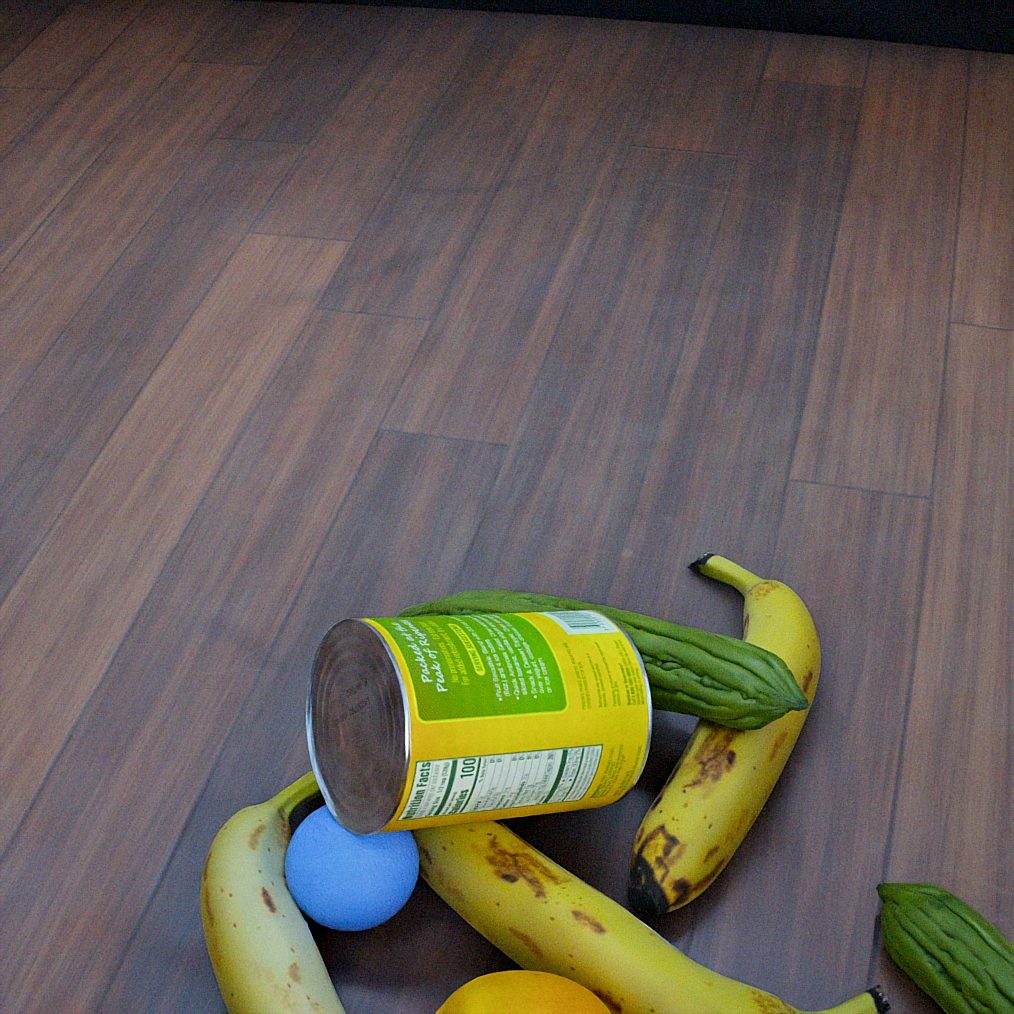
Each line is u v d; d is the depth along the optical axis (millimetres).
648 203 922
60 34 1153
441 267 889
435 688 527
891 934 548
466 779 534
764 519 727
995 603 679
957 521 716
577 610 635
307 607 709
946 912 536
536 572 713
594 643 571
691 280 864
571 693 554
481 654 544
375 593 712
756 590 663
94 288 903
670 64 1043
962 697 644
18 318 888
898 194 913
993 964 515
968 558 699
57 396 833
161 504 765
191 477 777
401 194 948
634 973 526
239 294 886
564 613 589
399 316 859
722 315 839
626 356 820
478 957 576
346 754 555
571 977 536
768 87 1013
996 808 603
